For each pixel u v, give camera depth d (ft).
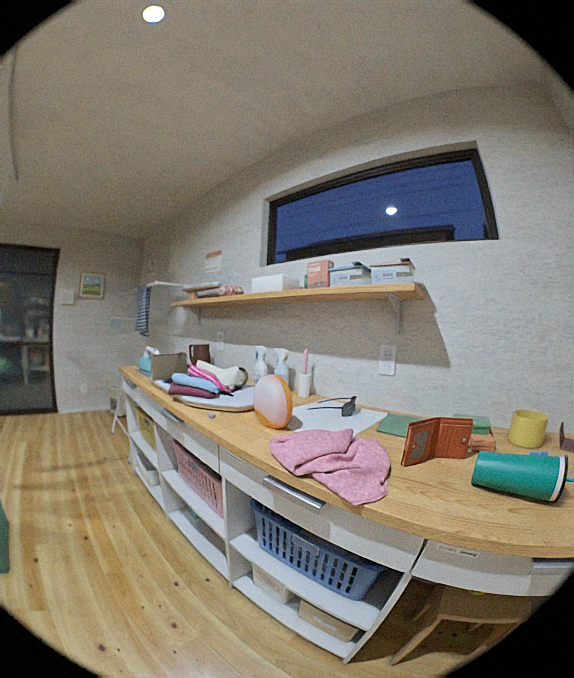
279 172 4.317
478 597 0.836
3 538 1.446
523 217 1.712
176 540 3.197
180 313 6.867
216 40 1.719
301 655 1.221
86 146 3.415
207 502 2.983
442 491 1.163
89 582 1.741
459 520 0.863
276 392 2.321
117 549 2.613
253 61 2.142
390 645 1.139
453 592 1.032
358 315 3.285
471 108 1.824
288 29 1.568
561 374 1.457
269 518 2.045
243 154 4.520
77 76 1.659
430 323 2.613
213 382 3.102
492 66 1.129
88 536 2.648
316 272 3.398
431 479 1.324
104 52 1.437
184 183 5.624
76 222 7.084
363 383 3.209
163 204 6.731
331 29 1.497
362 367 3.228
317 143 3.686
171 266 7.457
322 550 1.661
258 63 2.181
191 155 4.451
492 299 2.084
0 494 2.442
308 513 1.518
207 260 5.926
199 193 6.222
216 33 1.598
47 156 3.247
